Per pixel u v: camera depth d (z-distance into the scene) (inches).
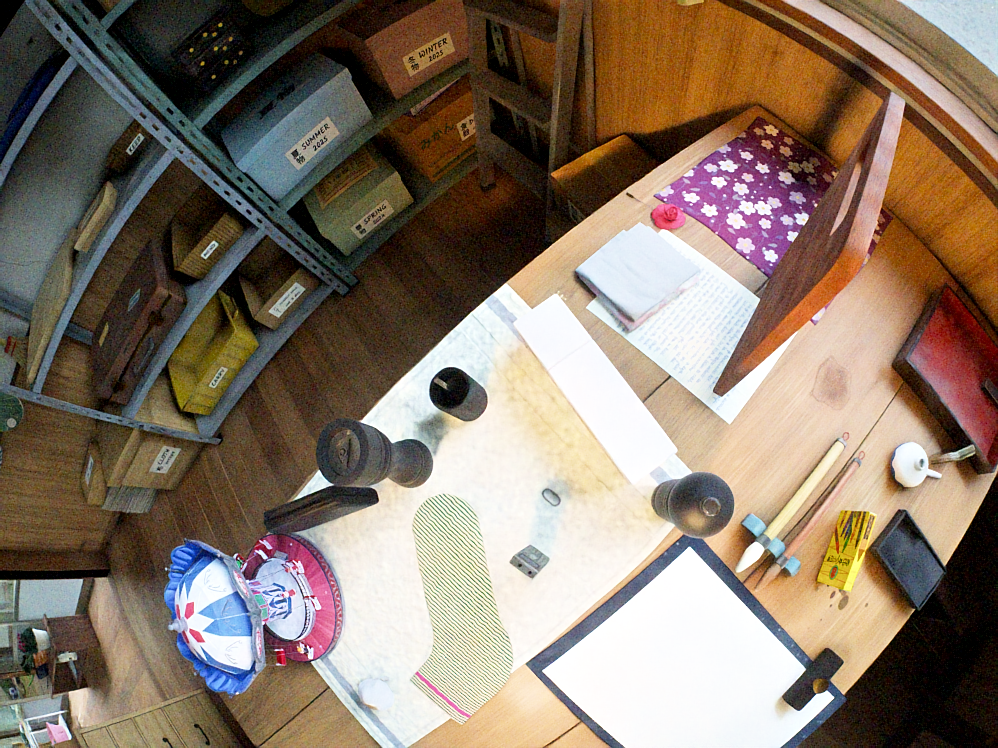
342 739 16.94
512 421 20.24
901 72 14.26
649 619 18.14
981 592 27.29
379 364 51.54
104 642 41.91
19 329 16.30
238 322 45.99
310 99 28.87
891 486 18.94
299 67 30.41
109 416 28.39
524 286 21.85
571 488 19.51
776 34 18.73
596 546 18.93
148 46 14.11
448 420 20.37
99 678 39.26
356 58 35.75
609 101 37.57
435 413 20.47
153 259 29.40
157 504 48.67
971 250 19.09
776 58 20.42
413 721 17.17
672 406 20.28
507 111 55.16
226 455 49.95
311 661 16.89
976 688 31.64
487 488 19.64
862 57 15.28
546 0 29.19
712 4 19.79
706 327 20.99
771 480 19.37
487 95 37.67
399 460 16.00
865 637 17.37
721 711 16.94
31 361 15.26
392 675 17.75
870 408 19.84
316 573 17.88
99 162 18.17
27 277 15.10
